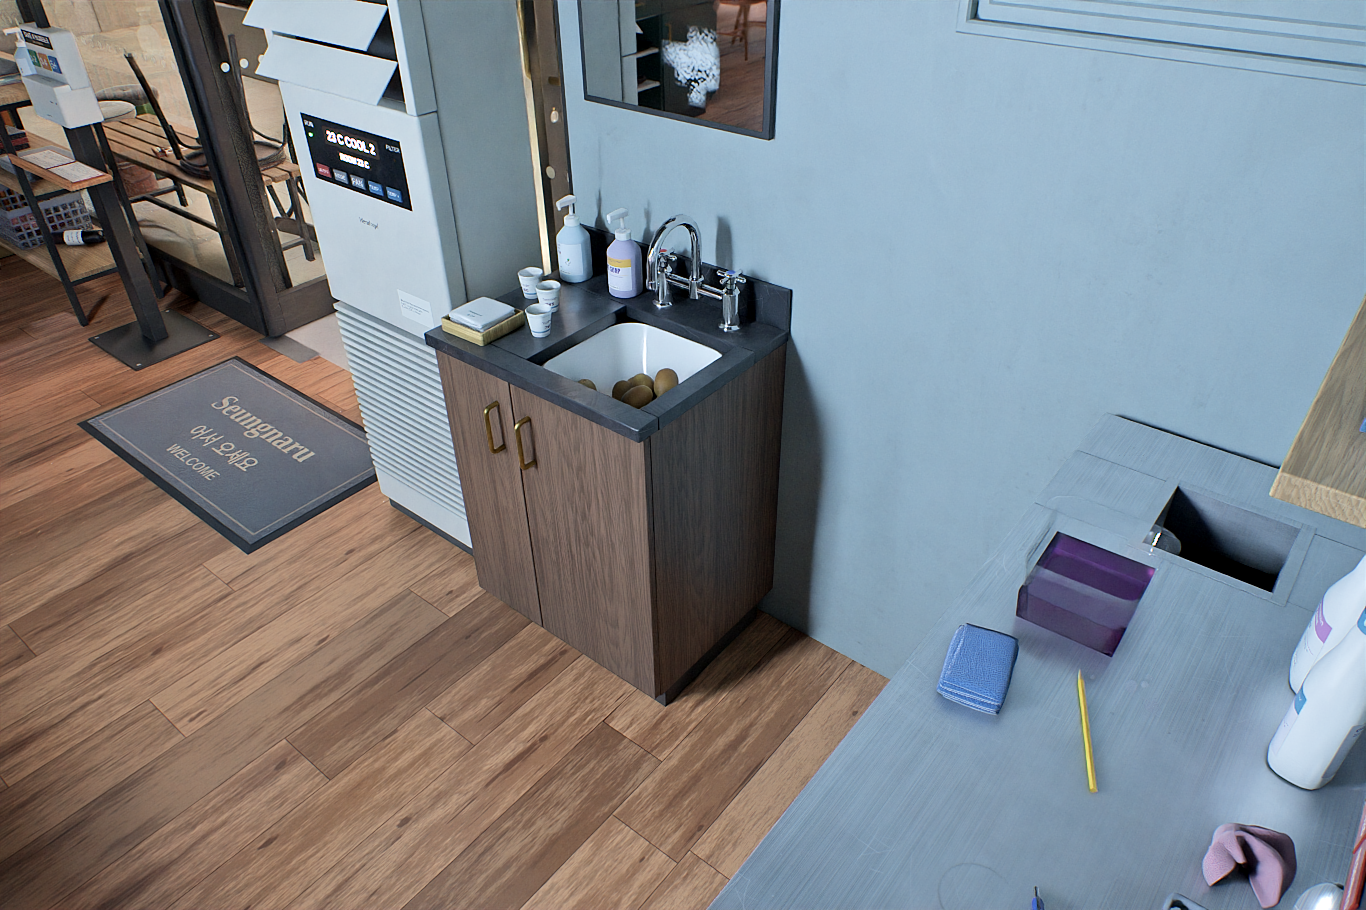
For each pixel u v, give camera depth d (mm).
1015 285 1600
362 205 2135
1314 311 1332
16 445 3151
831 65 1627
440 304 2119
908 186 1641
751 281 1947
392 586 2564
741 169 1851
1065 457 1691
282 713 2216
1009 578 1251
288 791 2043
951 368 1756
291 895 1850
